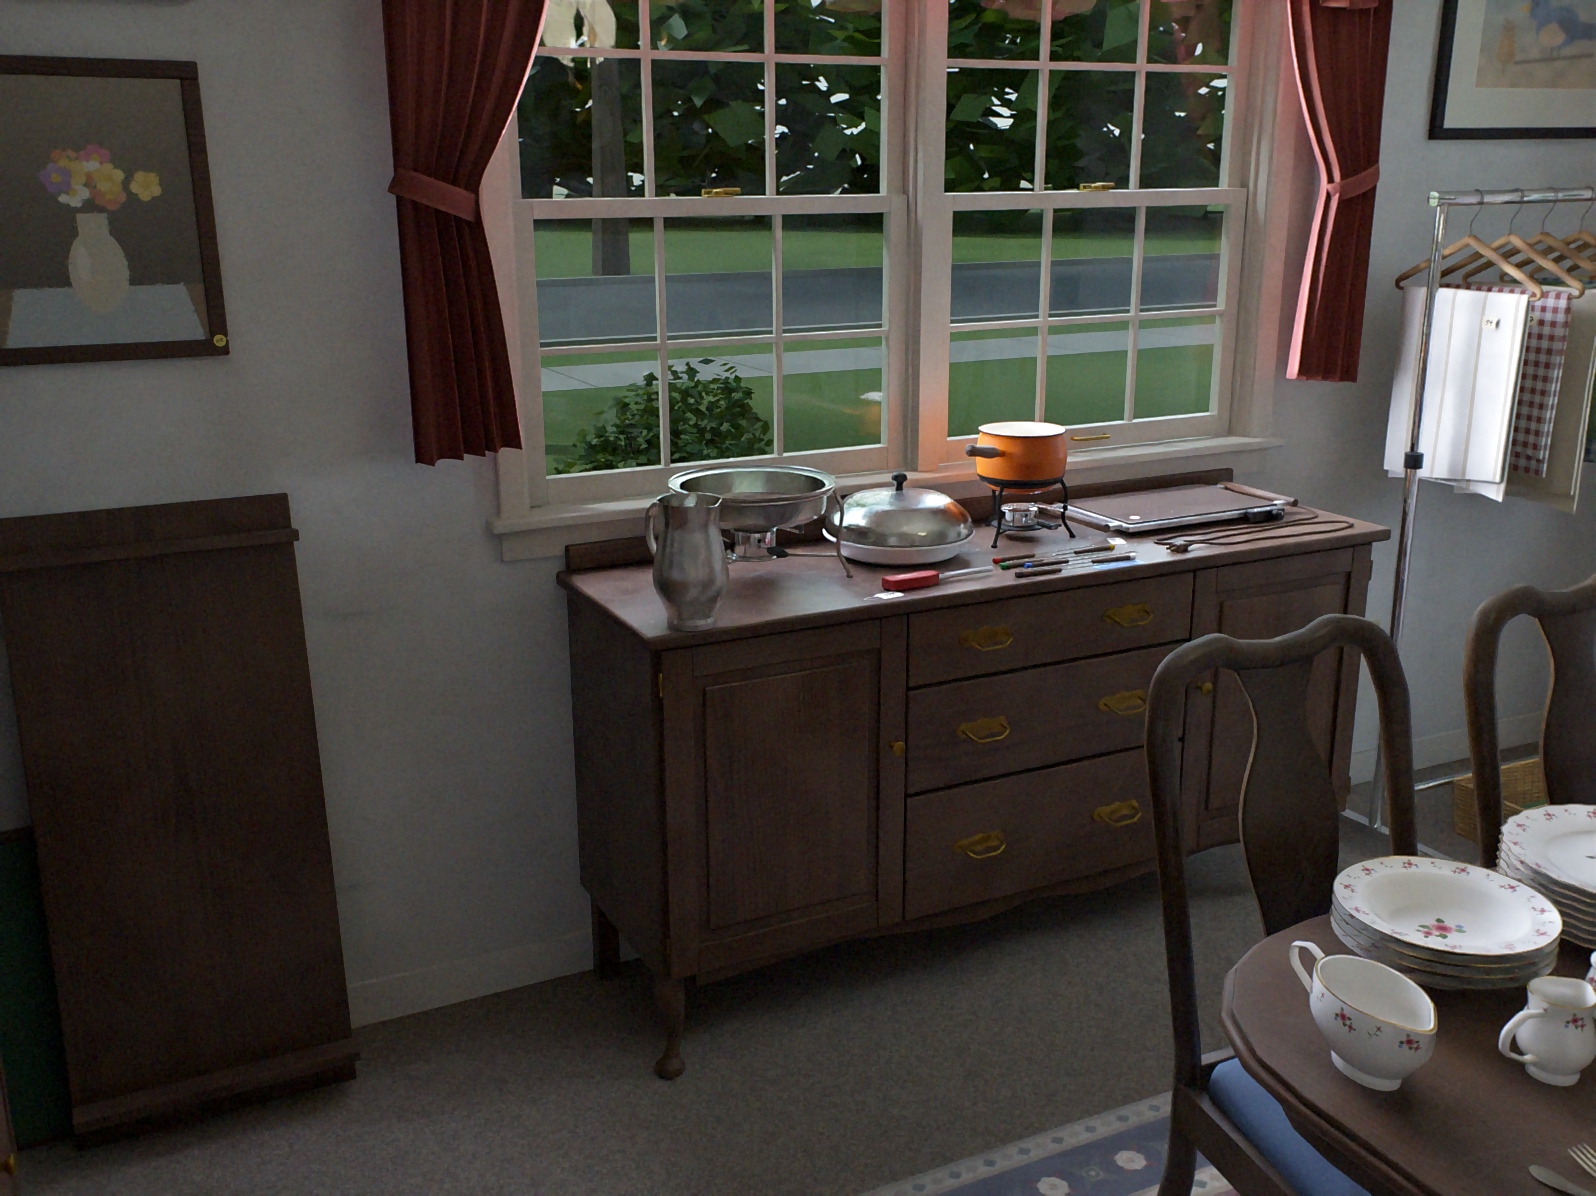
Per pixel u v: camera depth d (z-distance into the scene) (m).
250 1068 2.693
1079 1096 2.747
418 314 2.598
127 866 2.599
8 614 2.486
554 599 2.955
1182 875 1.951
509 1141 2.629
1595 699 2.282
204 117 2.482
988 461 3.077
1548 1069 1.466
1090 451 3.483
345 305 2.649
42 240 2.406
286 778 2.701
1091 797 3.068
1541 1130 1.403
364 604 2.791
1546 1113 1.428
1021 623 2.881
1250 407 3.632
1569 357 3.479
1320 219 3.458
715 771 2.660
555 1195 2.492
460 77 2.549
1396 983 1.504
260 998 2.716
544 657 2.975
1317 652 2.045
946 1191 2.488
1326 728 3.331
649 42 2.863
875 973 3.161
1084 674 2.982
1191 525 3.271
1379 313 3.746
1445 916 1.697
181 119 2.451
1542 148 3.856
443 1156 2.591
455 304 2.640
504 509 2.848
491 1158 2.585
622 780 2.786
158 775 2.608
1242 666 1.992
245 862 2.683
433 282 2.614
